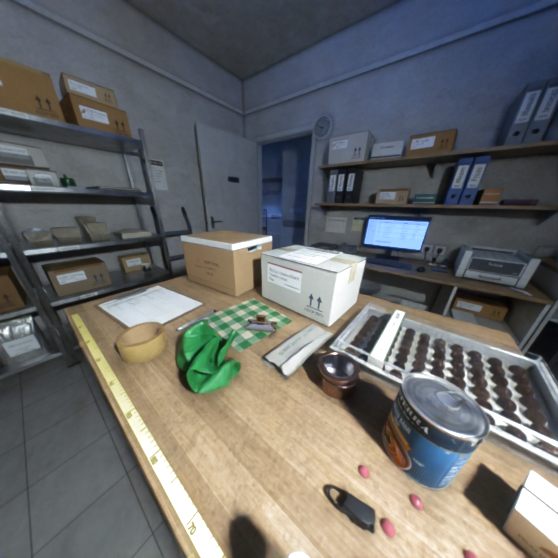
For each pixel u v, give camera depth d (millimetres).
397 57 1614
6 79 1038
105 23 1524
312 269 548
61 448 1012
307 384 386
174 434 298
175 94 2011
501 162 1466
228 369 371
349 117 1964
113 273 1912
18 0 1210
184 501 231
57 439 1050
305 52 2027
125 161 1805
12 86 1057
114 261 1958
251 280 799
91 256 1809
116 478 907
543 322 1193
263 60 2190
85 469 935
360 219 2189
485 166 1337
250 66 2289
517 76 1315
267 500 234
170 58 1902
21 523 775
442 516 224
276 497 236
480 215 1615
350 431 307
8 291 1207
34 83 1107
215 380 350
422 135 1496
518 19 1251
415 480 251
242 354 460
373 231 1985
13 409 1195
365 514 217
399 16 1556
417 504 230
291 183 3861
